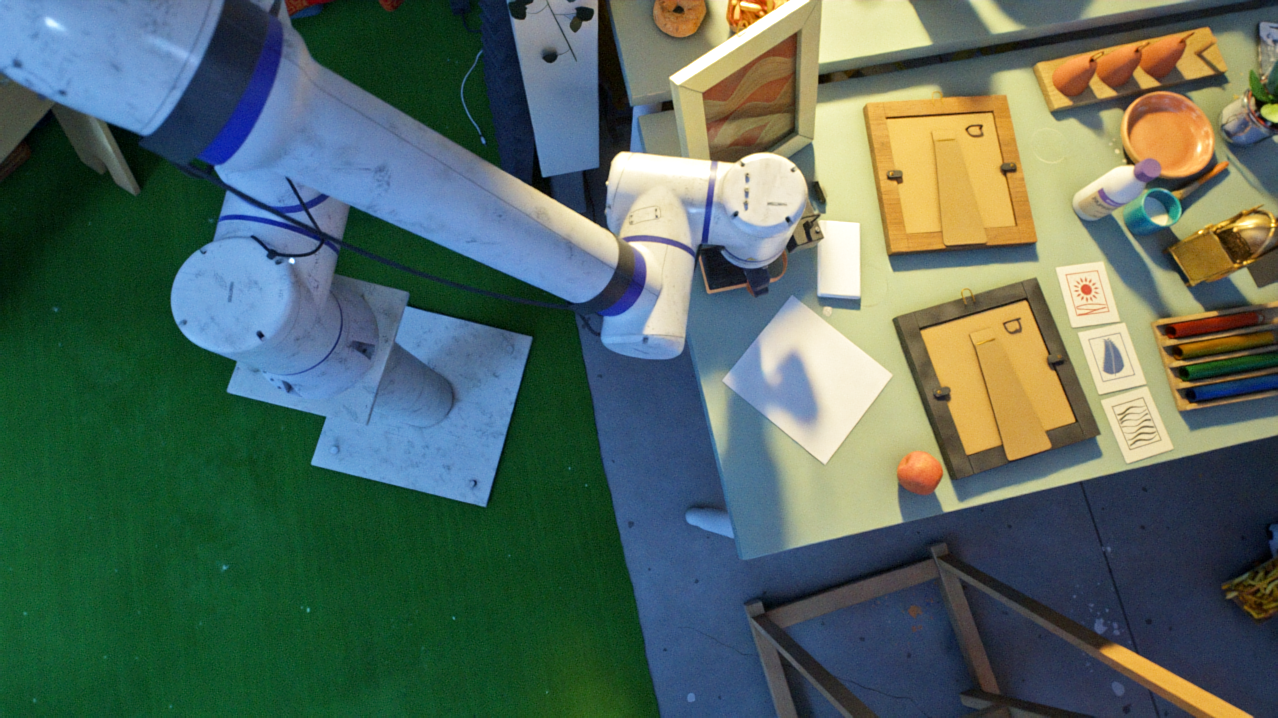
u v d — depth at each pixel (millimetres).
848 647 1817
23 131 1605
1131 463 1104
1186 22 1271
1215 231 1081
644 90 1140
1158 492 1938
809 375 1104
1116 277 1165
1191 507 1935
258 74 445
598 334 832
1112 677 1835
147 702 1707
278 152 483
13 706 1690
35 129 1980
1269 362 1118
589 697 1758
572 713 1749
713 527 1391
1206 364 1116
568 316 1950
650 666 1784
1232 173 1214
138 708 1703
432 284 1948
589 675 1769
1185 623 1872
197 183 1972
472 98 2065
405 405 1537
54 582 1749
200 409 1850
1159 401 1126
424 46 2091
